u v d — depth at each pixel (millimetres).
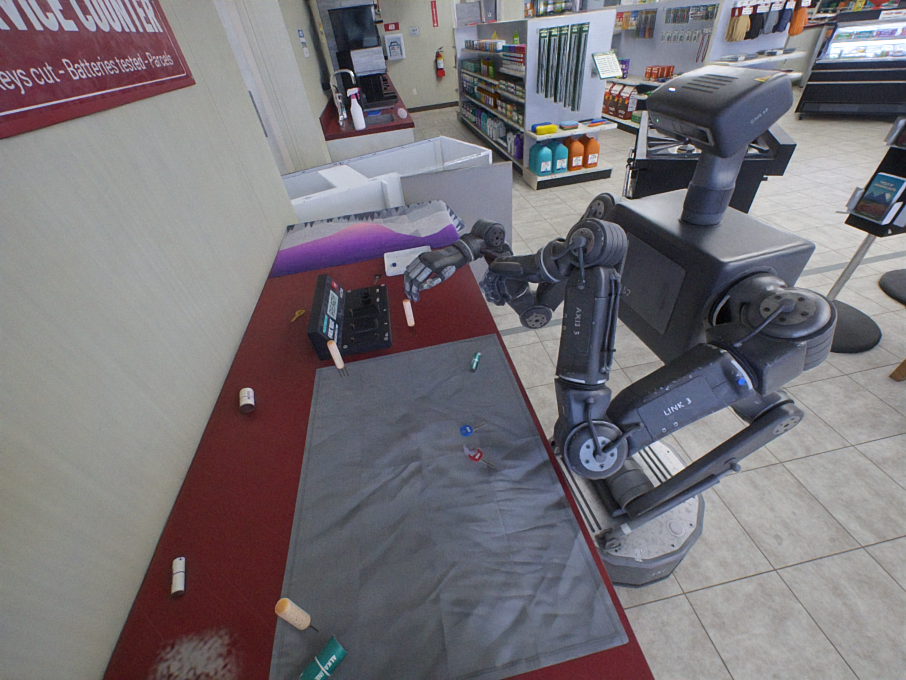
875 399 1642
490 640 438
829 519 1300
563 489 567
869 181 1627
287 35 2249
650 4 4967
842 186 3303
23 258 456
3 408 404
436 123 7284
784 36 3826
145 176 709
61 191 525
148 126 747
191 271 796
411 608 470
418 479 603
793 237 572
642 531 1104
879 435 1514
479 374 768
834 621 1094
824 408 1634
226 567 531
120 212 628
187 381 713
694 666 1052
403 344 868
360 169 2400
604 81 3787
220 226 960
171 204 772
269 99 2468
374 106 3510
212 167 979
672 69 4728
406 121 2929
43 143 512
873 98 4427
